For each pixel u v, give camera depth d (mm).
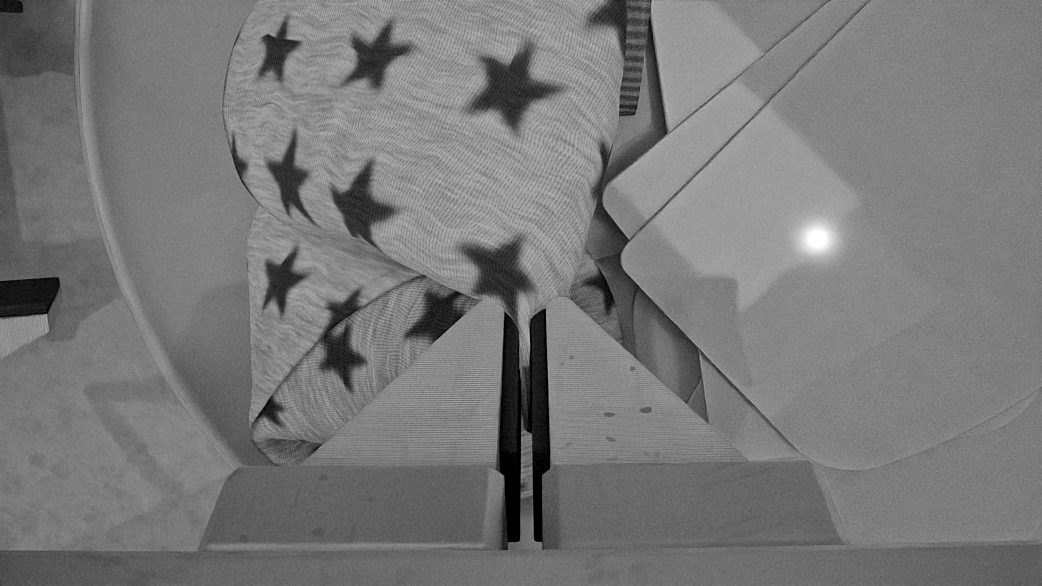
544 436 87
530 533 201
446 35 116
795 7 150
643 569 54
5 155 212
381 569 54
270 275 157
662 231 152
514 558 55
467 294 111
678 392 178
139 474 239
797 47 148
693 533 68
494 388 90
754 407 161
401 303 135
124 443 237
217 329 176
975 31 142
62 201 215
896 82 145
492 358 96
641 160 153
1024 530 164
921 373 151
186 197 170
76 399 233
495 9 114
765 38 151
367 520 69
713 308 152
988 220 146
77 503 243
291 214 134
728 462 74
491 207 105
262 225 164
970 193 146
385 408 87
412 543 67
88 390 232
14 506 244
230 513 70
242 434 177
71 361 229
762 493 71
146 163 162
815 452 155
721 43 152
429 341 128
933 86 144
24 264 221
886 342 150
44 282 140
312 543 67
